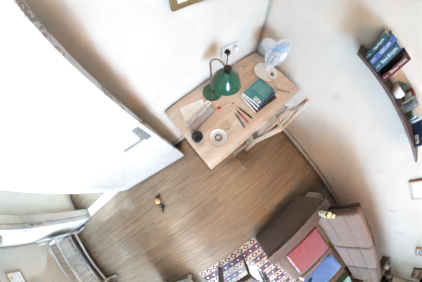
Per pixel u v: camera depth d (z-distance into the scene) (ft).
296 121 4.565
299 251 2.908
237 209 4.920
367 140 2.205
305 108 3.805
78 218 4.045
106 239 4.547
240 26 2.535
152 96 2.704
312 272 2.807
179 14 1.567
